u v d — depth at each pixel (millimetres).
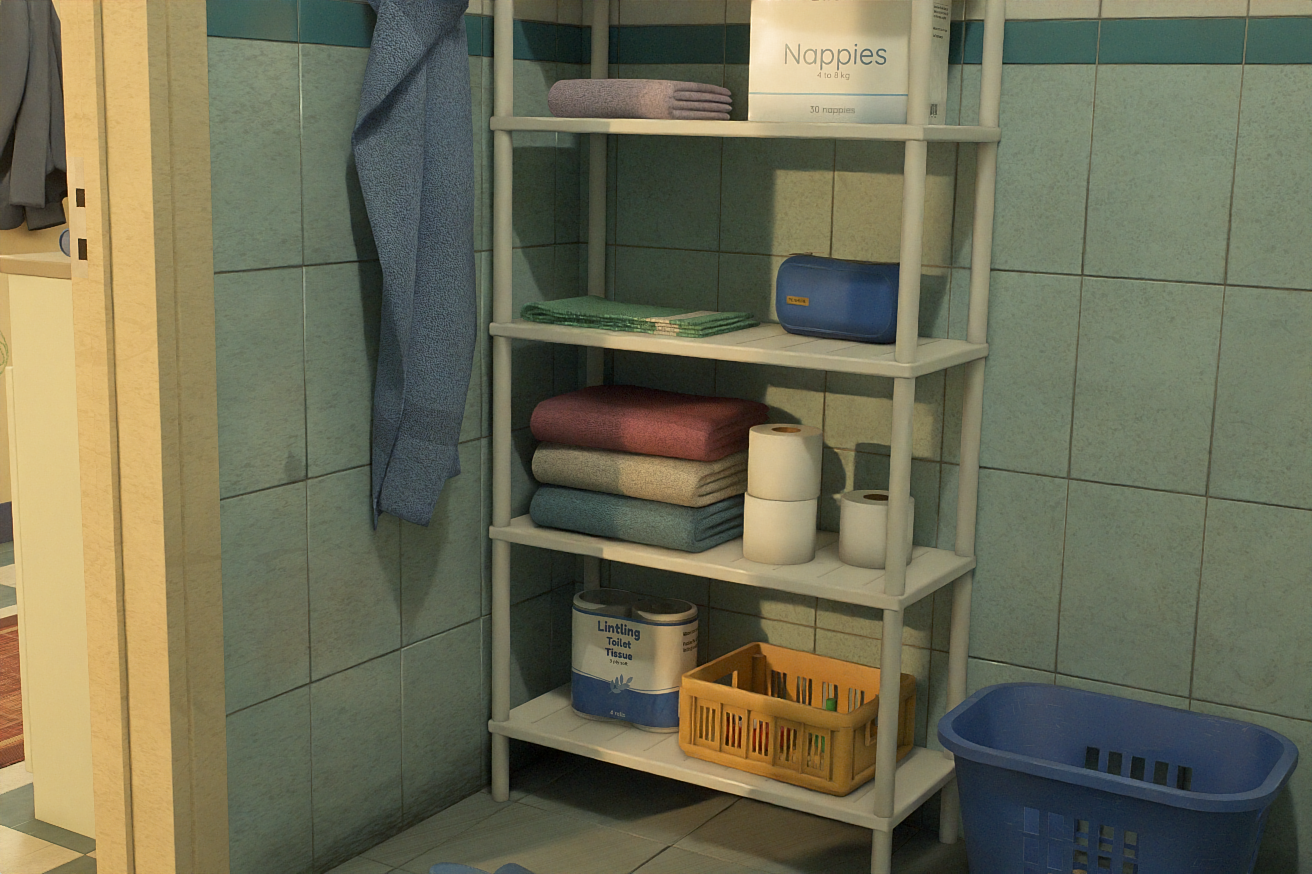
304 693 2427
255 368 2268
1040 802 2258
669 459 2577
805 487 2487
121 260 2133
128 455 2180
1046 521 2528
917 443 2619
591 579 2952
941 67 2437
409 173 2341
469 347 2445
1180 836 2164
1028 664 2577
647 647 2699
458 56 2363
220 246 2188
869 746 2527
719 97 2577
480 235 2657
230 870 2337
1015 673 2590
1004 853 2310
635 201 2824
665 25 2748
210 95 2144
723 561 2516
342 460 2439
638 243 2833
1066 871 2267
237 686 2308
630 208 2831
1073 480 2499
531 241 2777
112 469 2185
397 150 2338
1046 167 2449
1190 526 2416
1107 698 2487
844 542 2515
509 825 2694
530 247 2781
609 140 2833
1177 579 2437
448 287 2400
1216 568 2405
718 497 2588
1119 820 2203
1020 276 2494
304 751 2441
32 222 4289
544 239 2808
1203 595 2421
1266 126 2282
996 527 2571
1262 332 2324
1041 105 2439
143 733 2245
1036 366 2501
